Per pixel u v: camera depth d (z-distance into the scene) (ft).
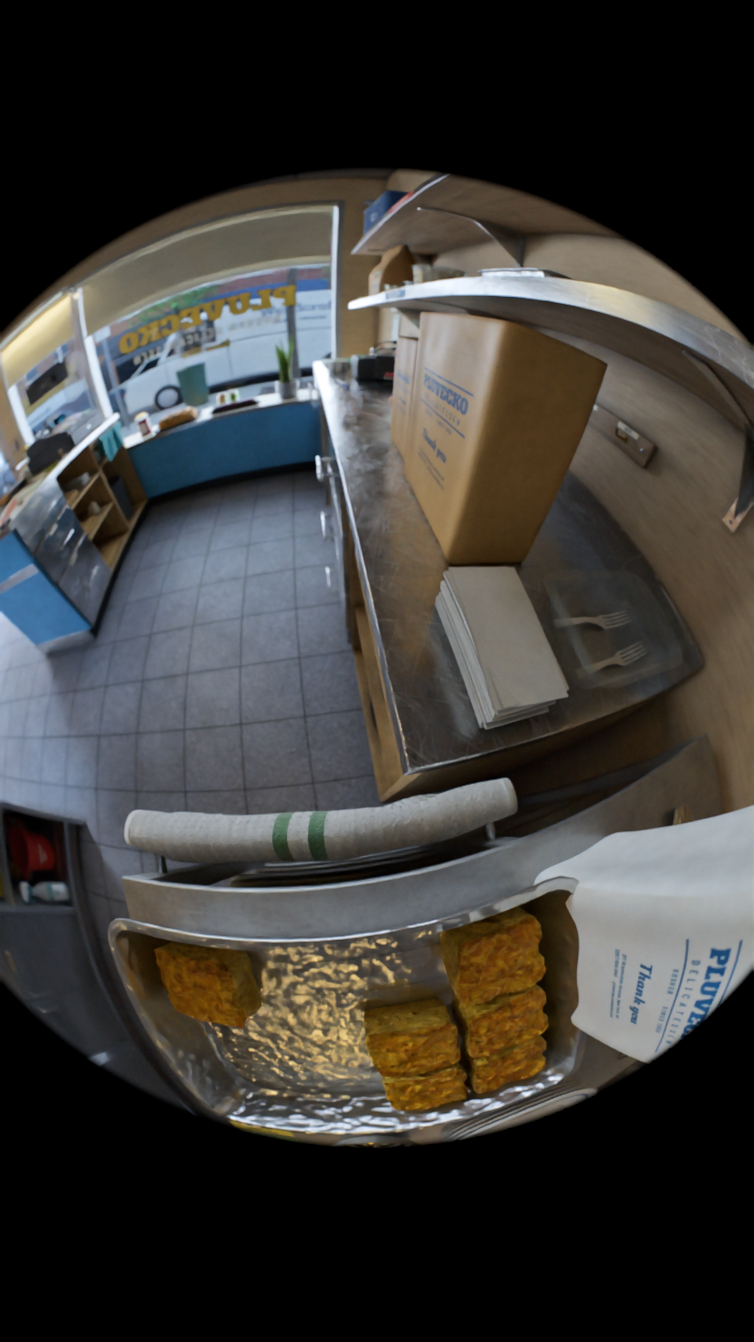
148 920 0.485
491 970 0.393
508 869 0.622
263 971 0.461
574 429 0.768
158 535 5.851
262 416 5.320
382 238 0.972
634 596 1.317
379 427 2.209
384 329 4.016
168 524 6.034
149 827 0.737
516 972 0.380
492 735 1.028
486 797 0.835
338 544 3.199
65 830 2.475
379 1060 0.253
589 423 1.213
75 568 3.616
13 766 3.043
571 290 0.241
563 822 0.677
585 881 0.419
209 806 3.412
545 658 0.944
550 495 1.056
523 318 0.987
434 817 0.804
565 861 0.597
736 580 0.654
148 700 4.033
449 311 1.883
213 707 4.058
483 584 1.082
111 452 3.936
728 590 0.713
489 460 0.909
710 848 0.226
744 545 0.559
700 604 0.901
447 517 1.288
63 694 3.923
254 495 6.452
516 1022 0.290
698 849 0.255
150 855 2.958
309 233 1.586
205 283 2.206
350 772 3.749
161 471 5.680
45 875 1.967
